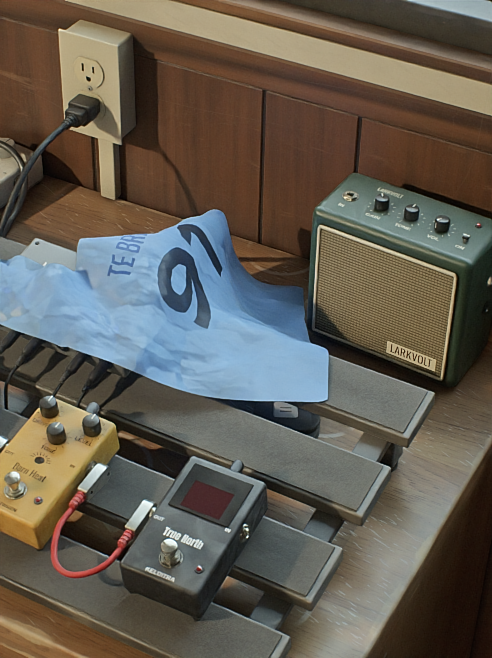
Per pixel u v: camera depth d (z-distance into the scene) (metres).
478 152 1.349
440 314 1.306
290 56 1.389
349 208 1.325
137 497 1.181
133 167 1.567
